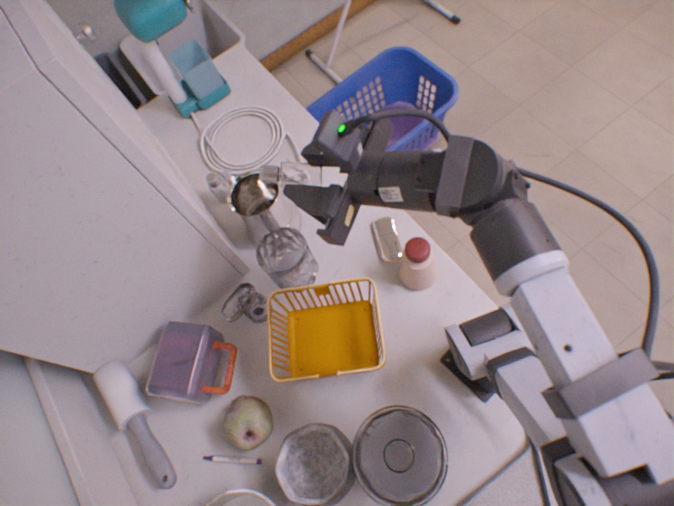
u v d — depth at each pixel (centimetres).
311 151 53.6
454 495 64.8
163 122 102.1
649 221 169.0
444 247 177.5
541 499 61.2
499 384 51.2
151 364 79.7
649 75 193.8
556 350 33.4
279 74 227.5
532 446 64.1
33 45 40.3
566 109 193.6
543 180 41.6
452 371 71.0
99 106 44.4
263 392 74.8
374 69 187.9
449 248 177.0
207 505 65.6
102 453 71.5
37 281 54.9
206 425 74.1
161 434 74.7
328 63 219.2
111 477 69.5
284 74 227.0
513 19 217.9
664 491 29.9
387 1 236.0
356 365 73.8
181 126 100.7
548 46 208.2
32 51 40.0
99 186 50.7
